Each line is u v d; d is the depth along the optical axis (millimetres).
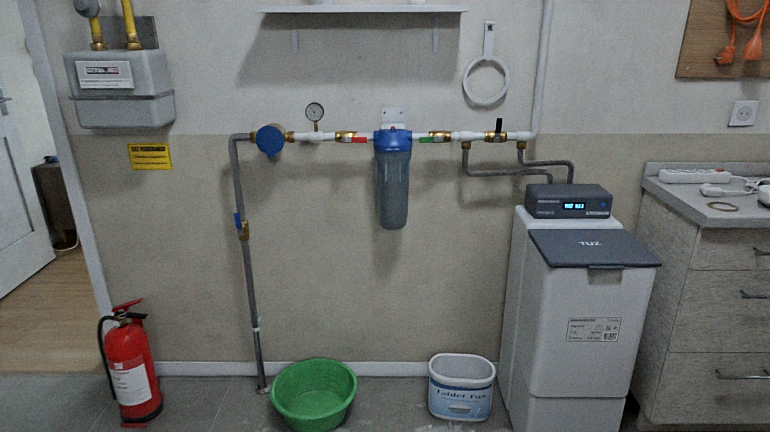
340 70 1635
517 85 1649
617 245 1477
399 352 2068
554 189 1662
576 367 1518
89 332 2406
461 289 1950
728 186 1644
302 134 1621
